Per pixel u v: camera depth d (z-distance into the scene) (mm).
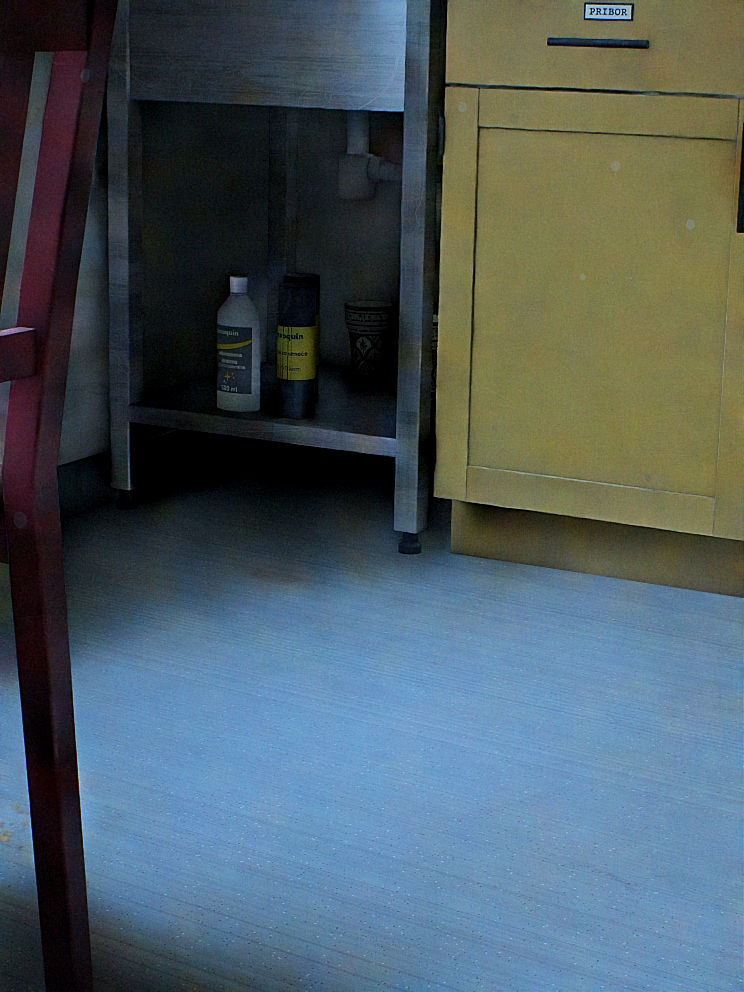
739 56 2764
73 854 1666
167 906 1916
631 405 2942
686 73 2803
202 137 3580
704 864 2039
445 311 3045
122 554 3144
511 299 2997
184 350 3616
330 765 2284
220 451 3752
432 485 3651
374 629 2792
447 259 3027
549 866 2026
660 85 2823
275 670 2609
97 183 3325
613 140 2877
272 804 2168
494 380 3036
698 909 1936
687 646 2748
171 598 2916
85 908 1684
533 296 2980
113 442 3400
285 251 3755
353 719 2435
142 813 2136
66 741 1650
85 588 2956
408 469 3149
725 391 2865
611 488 2975
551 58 2890
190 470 3670
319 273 3803
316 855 2040
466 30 2942
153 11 3208
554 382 2991
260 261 3805
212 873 1992
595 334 2946
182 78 3207
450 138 2987
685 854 2063
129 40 3239
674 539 3016
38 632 1623
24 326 1571
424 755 2322
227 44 3158
